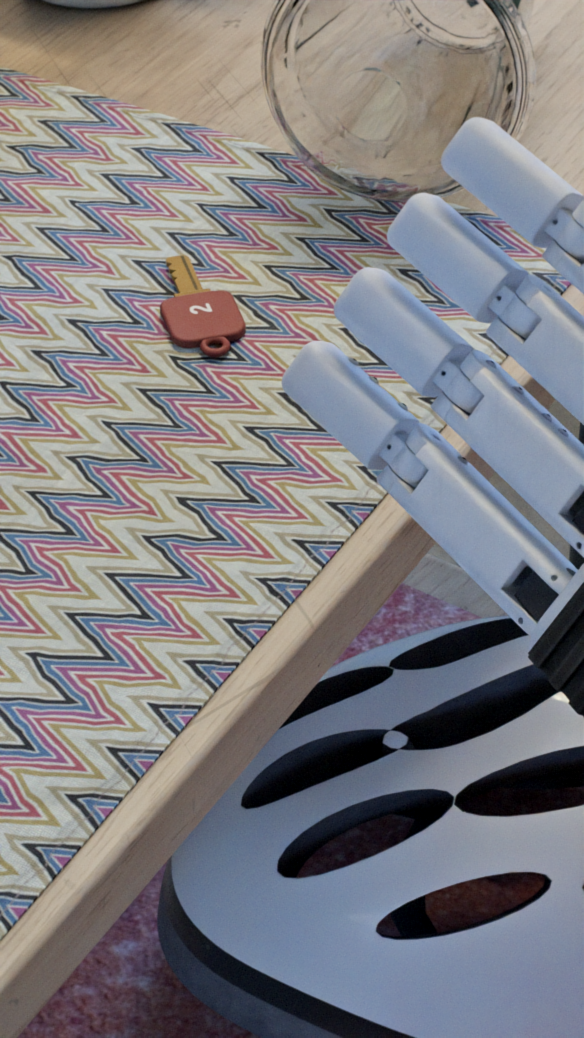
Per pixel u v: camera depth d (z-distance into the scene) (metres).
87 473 0.885
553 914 0.989
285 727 1.038
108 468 0.887
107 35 1.113
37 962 0.732
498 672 1.037
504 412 0.550
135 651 0.818
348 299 0.570
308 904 0.997
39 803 0.769
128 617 0.830
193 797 0.790
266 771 1.027
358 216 1.003
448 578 1.284
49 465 0.889
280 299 0.962
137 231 0.996
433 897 1.124
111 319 0.953
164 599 0.837
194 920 1.031
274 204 1.010
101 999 1.082
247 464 0.889
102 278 0.973
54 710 0.799
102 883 0.753
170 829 0.783
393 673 1.049
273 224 0.999
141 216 1.004
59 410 0.912
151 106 1.068
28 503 0.874
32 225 1.000
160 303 0.960
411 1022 1.001
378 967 0.994
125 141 1.046
